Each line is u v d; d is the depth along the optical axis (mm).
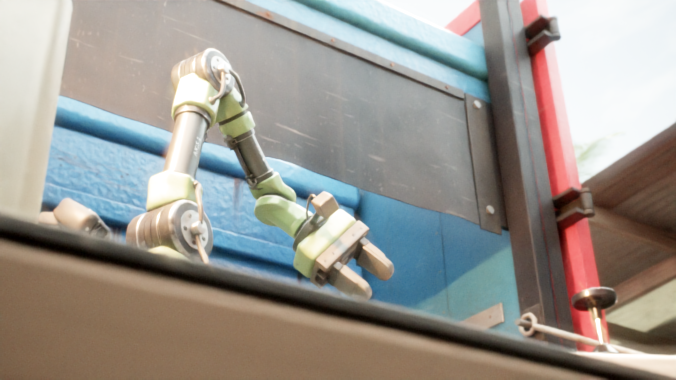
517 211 2221
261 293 338
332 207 1141
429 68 2389
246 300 328
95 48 1760
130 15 1847
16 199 617
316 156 1972
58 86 694
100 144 2463
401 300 2594
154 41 1851
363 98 2145
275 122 1940
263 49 2023
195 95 1137
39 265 290
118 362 374
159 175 1054
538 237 2167
